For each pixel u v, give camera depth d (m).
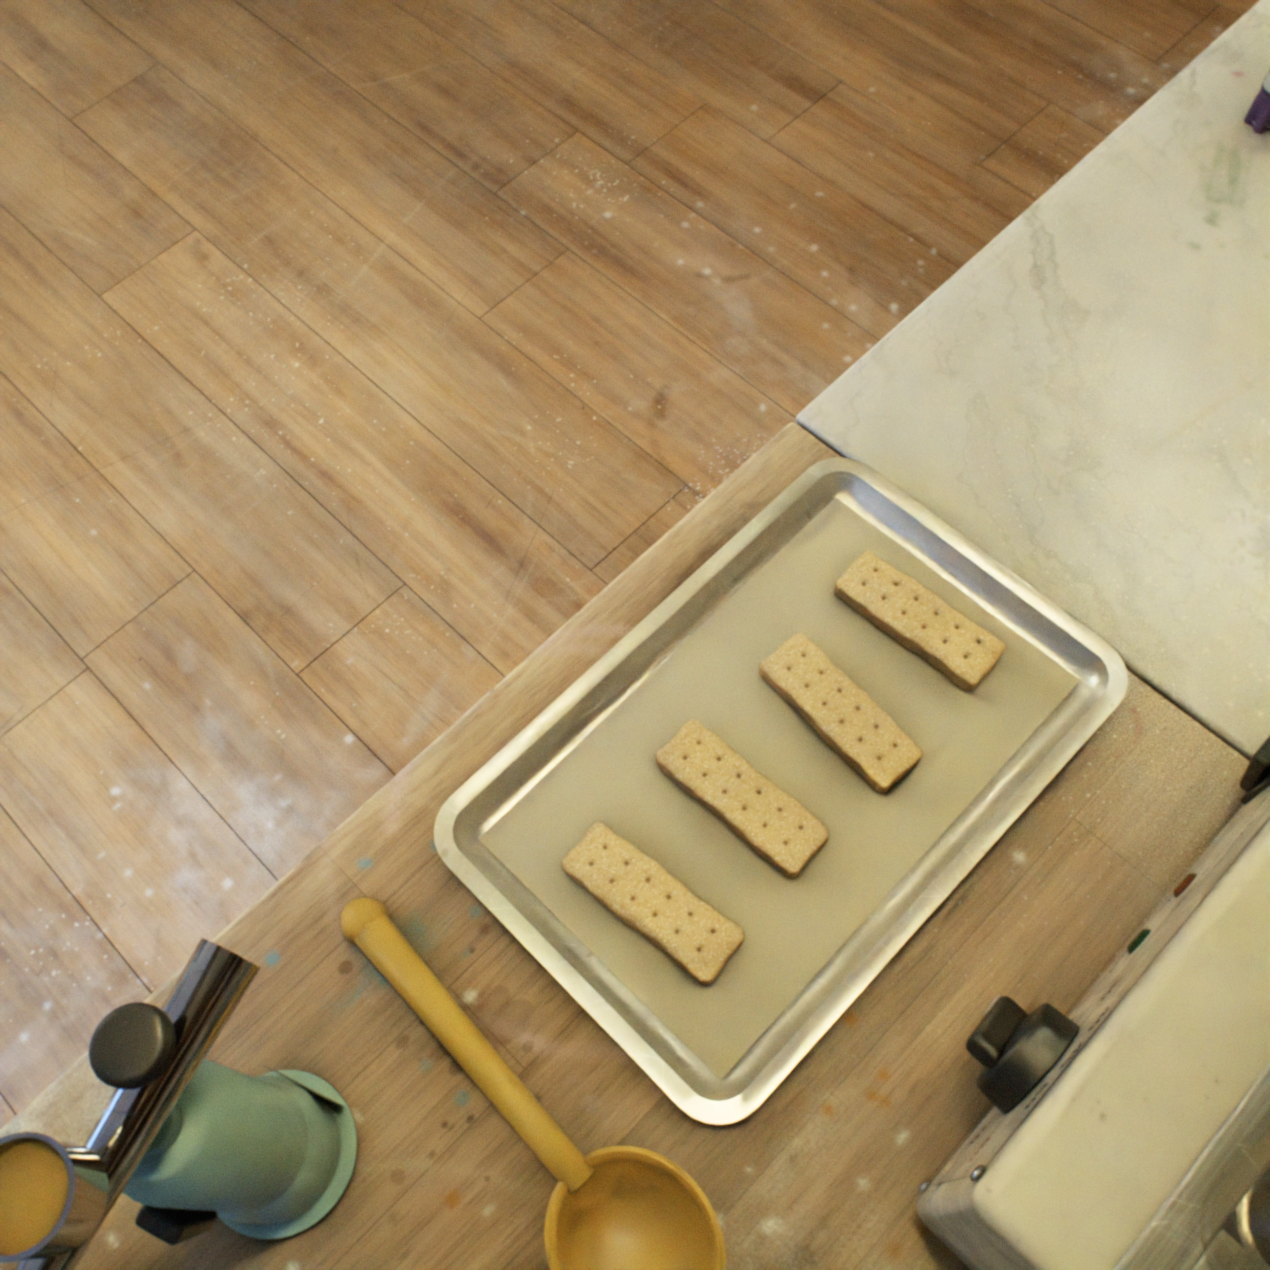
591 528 1.623
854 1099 0.458
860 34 2.011
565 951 0.481
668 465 1.661
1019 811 0.491
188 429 1.724
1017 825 0.501
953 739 0.515
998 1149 0.353
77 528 1.660
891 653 0.534
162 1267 0.444
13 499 1.686
